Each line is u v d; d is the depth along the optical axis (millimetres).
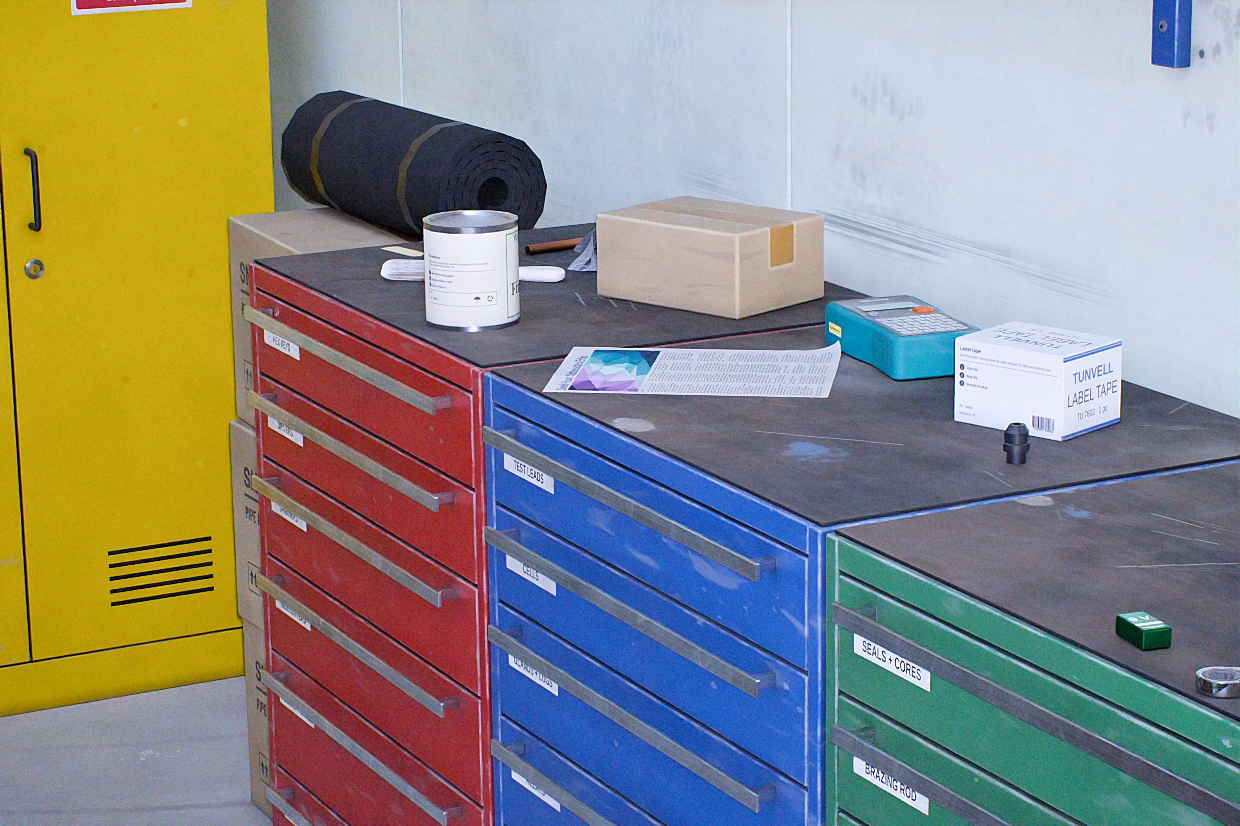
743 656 2855
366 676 3725
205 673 5209
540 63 4385
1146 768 2254
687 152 4025
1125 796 2335
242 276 4430
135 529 5096
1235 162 3018
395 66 4853
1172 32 3049
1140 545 2627
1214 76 3031
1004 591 2506
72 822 4599
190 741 4933
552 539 3199
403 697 3626
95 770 4811
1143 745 2306
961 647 2516
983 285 3441
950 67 3446
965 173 3446
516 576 3293
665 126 4071
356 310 3623
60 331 4964
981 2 3376
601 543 3096
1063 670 2388
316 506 3806
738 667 2814
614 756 3130
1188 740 2265
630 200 4188
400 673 3551
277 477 3912
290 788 4013
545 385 3225
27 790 4731
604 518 3083
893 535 2667
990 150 3396
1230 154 3023
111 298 4993
